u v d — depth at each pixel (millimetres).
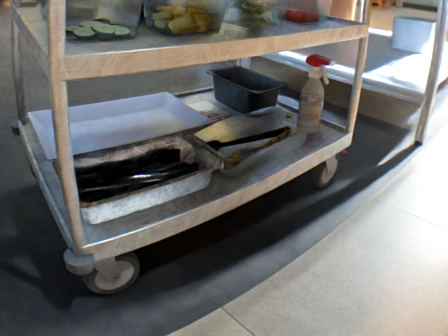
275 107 1142
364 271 629
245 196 686
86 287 515
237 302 543
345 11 2946
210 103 1172
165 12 695
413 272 604
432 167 1095
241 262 666
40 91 1495
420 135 1272
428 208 855
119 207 541
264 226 806
